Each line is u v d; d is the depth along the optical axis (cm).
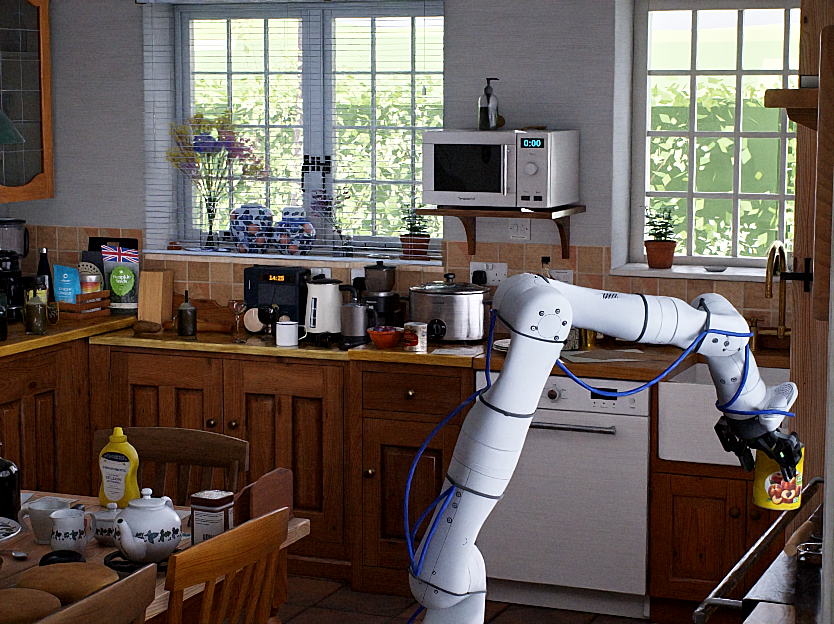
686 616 585.0
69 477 663.9
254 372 645.1
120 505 425.3
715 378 270.0
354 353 612.1
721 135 640.7
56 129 718.4
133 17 698.9
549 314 246.9
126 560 379.8
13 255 673.7
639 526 581.7
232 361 648.1
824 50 77.7
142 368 663.1
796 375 439.9
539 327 247.2
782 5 626.0
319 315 652.3
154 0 688.9
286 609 604.0
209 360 651.7
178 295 699.8
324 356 631.2
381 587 620.8
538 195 603.6
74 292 686.3
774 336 607.8
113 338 664.2
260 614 374.2
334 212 705.2
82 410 669.7
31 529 406.2
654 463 579.5
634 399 577.0
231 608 394.3
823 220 78.5
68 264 696.6
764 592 307.2
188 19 718.3
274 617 411.3
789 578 315.9
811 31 429.0
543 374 251.1
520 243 647.7
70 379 661.3
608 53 627.3
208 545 342.7
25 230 715.0
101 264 713.5
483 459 253.2
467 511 255.6
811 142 432.0
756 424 274.0
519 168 605.1
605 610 597.3
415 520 613.0
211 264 697.7
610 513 585.0
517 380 249.8
